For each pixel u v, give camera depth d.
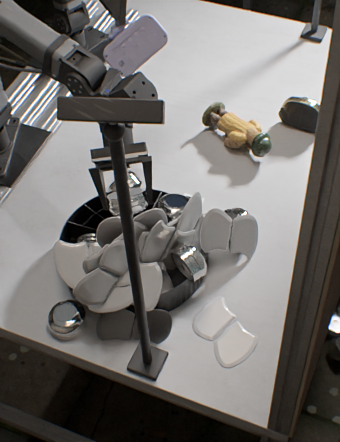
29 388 2.222
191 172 1.633
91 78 1.245
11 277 1.469
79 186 1.619
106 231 1.254
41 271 1.476
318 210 0.775
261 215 1.547
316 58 1.870
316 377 2.210
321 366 2.233
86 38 1.883
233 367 1.324
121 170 0.905
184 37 1.945
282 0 3.448
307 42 1.913
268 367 1.322
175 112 1.760
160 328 1.333
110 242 1.286
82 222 1.537
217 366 1.327
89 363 1.349
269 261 1.471
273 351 1.342
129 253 1.047
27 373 2.254
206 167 1.641
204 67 1.863
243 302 1.411
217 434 2.108
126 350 1.355
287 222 1.533
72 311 1.368
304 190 1.587
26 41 1.258
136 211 1.301
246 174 1.623
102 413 2.162
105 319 1.333
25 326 1.395
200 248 1.435
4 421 1.952
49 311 1.375
